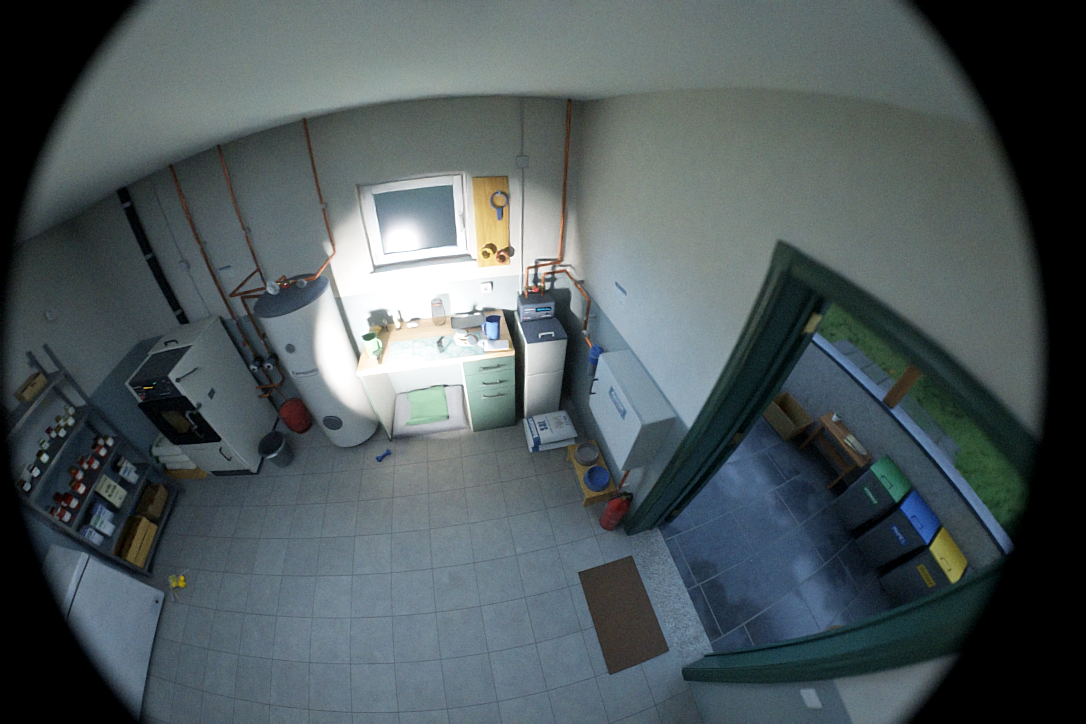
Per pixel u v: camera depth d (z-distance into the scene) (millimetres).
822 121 494
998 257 196
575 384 2907
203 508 1872
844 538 1726
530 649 1464
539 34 535
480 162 1922
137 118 346
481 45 616
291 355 1807
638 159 1371
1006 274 186
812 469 2302
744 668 842
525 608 1663
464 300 2589
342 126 1541
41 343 812
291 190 1685
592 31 491
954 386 308
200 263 1729
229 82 440
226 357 2021
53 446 790
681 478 1494
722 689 946
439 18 417
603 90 1266
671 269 1315
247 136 1359
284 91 700
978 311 253
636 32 460
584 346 2555
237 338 2217
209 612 1271
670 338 1405
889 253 432
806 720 483
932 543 1030
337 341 2030
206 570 1493
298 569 1693
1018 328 175
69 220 962
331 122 1503
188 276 1744
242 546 1721
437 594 1707
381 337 2393
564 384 3262
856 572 1481
